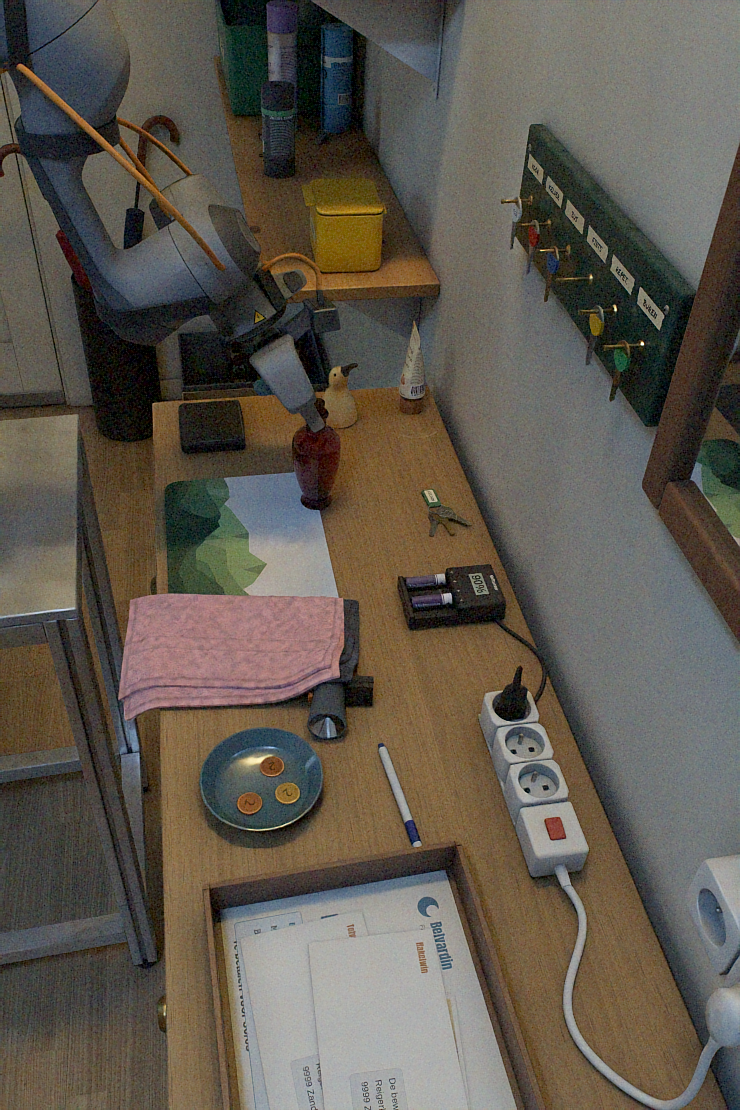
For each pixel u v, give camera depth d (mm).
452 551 1248
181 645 1087
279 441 1417
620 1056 790
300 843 925
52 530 1203
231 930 851
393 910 870
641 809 911
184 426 1406
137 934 1622
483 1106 752
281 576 1198
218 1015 760
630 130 810
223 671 1062
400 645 1122
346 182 1495
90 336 2644
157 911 1773
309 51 1932
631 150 811
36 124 895
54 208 952
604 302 851
